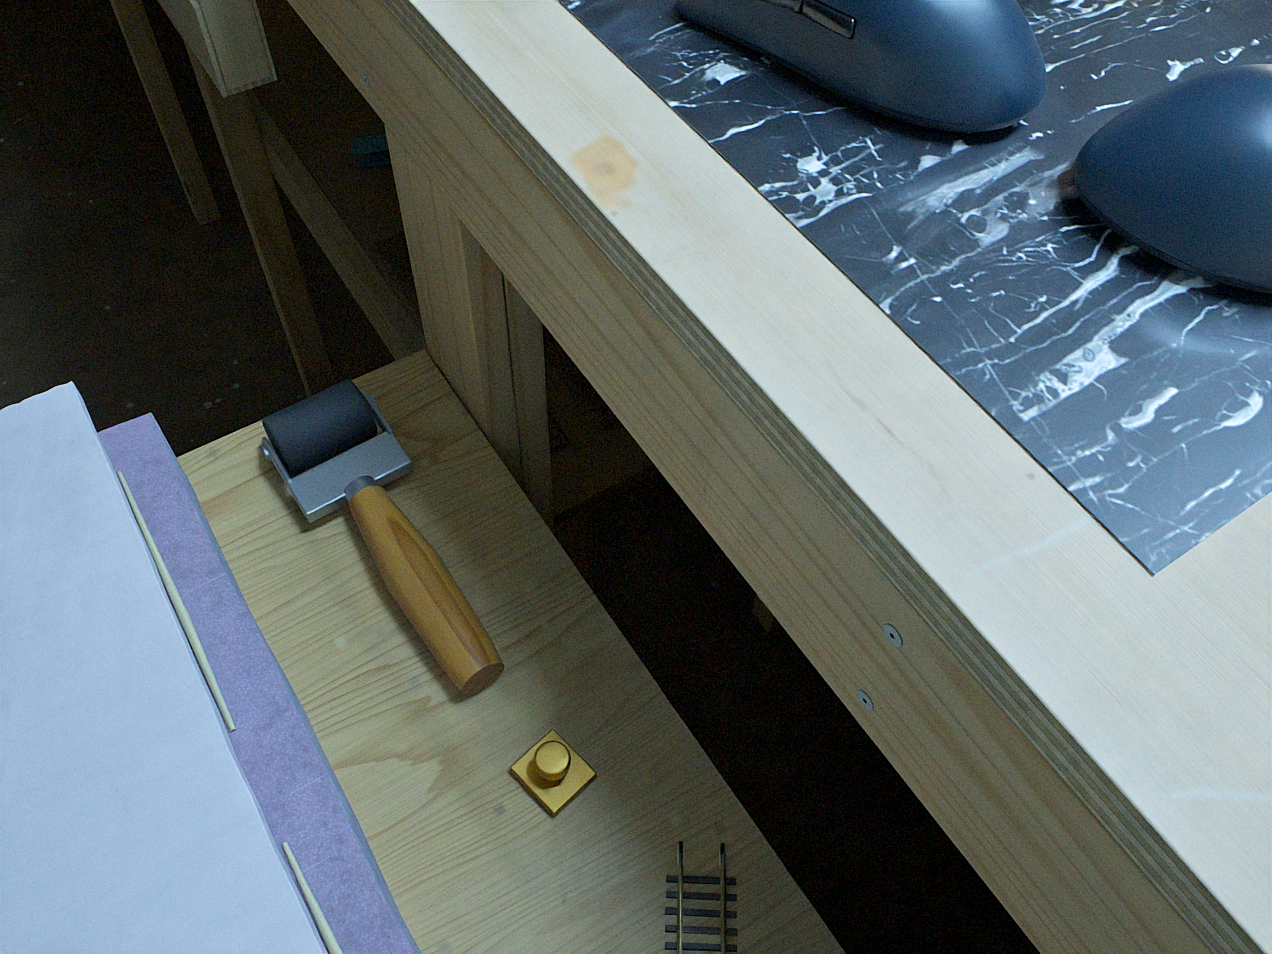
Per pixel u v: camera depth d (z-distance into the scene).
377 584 0.505
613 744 0.464
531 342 0.523
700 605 1.411
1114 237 0.308
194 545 0.442
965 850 0.288
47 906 0.347
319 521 0.524
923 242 0.303
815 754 1.298
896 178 0.319
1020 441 0.263
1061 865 0.247
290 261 1.249
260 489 0.534
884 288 0.292
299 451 0.518
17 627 0.405
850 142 0.328
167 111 1.615
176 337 1.653
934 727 0.272
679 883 0.428
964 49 0.311
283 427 0.516
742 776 1.280
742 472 0.305
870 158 0.324
